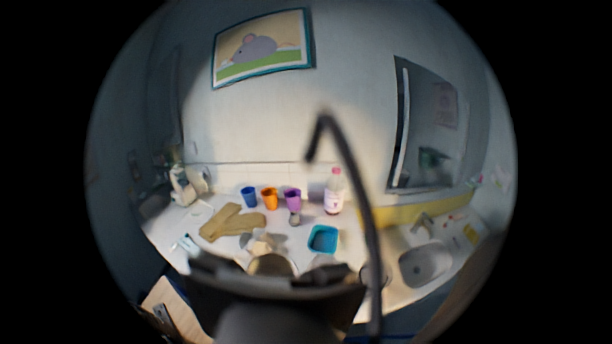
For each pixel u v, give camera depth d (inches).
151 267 13.84
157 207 22.63
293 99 16.32
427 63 8.68
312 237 14.55
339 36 10.89
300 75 14.67
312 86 15.21
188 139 21.19
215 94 16.70
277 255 5.55
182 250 10.53
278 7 8.42
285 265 5.89
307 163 2.08
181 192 18.68
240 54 13.16
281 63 13.79
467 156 12.74
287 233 15.90
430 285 7.14
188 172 24.86
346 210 19.29
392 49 9.93
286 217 18.80
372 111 15.40
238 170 22.11
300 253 12.94
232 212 19.25
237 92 16.44
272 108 17.19
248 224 16.94
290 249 13.51
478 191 12.61
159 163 22.73
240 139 19.85
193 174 24.76
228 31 10.57
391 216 22.40
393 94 13.54
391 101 14.10
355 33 10.08
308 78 14.75
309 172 20.42
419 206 20.49
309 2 7.53
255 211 20.11
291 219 16.73
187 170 24.64
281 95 16.23
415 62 9.66
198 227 15.39
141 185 21.06
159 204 23.27
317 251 11.98
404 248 17.56
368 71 12.86
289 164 20.28
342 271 2.74
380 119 15.65
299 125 17.85
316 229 15.74
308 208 20.53
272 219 18.43
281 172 21.07
